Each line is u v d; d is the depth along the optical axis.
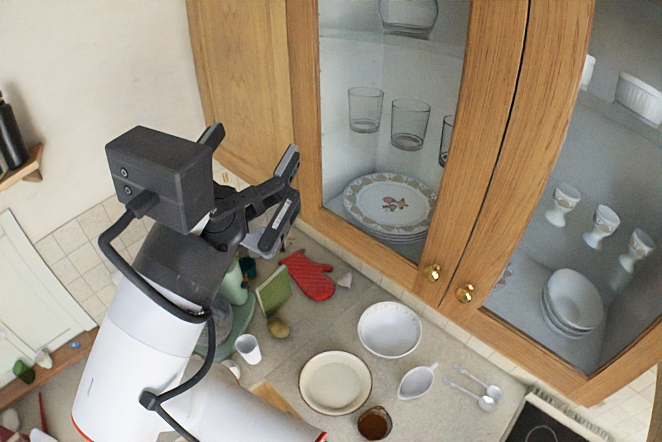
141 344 0.171
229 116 0.843
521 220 0.359
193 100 0.936
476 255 0.449
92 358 0.164
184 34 0.777
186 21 0.754
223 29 0.641
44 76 0.513
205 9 0.650
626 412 0.490
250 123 0.773
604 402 0.568
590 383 0.337
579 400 0.365
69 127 0.652
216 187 0.246
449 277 0.518
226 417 0.224
